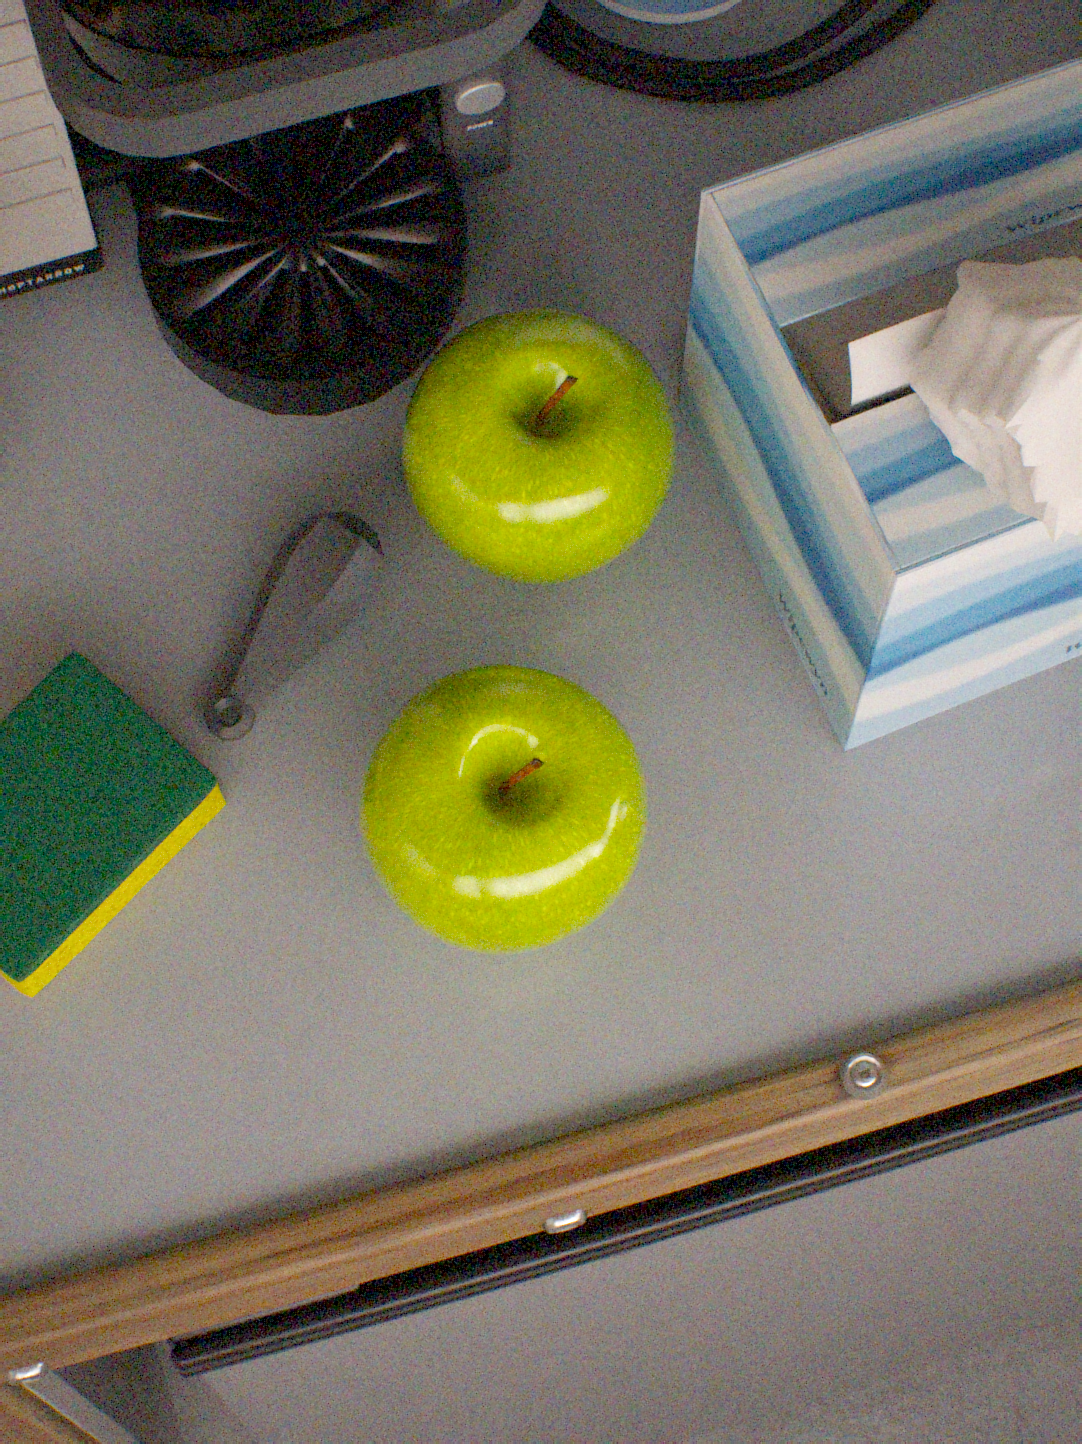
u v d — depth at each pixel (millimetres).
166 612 847
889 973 811
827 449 730
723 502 860
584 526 797
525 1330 979
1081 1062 858
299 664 831
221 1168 791
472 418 794
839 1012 807
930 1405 1658
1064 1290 1430
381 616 847
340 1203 781
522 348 803
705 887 819
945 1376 1664
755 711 837
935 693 817
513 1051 802
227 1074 800
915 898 818
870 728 822
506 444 792
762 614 848
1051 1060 809
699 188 897
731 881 820
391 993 808
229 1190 788
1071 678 841
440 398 801
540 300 883
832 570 770
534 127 904
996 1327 1503
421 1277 855
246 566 852
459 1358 997
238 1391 924
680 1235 878
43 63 657
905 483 722
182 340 837
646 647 844
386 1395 1034
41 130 804
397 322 839
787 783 830
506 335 805
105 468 863
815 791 829
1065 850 823
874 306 762
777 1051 803
